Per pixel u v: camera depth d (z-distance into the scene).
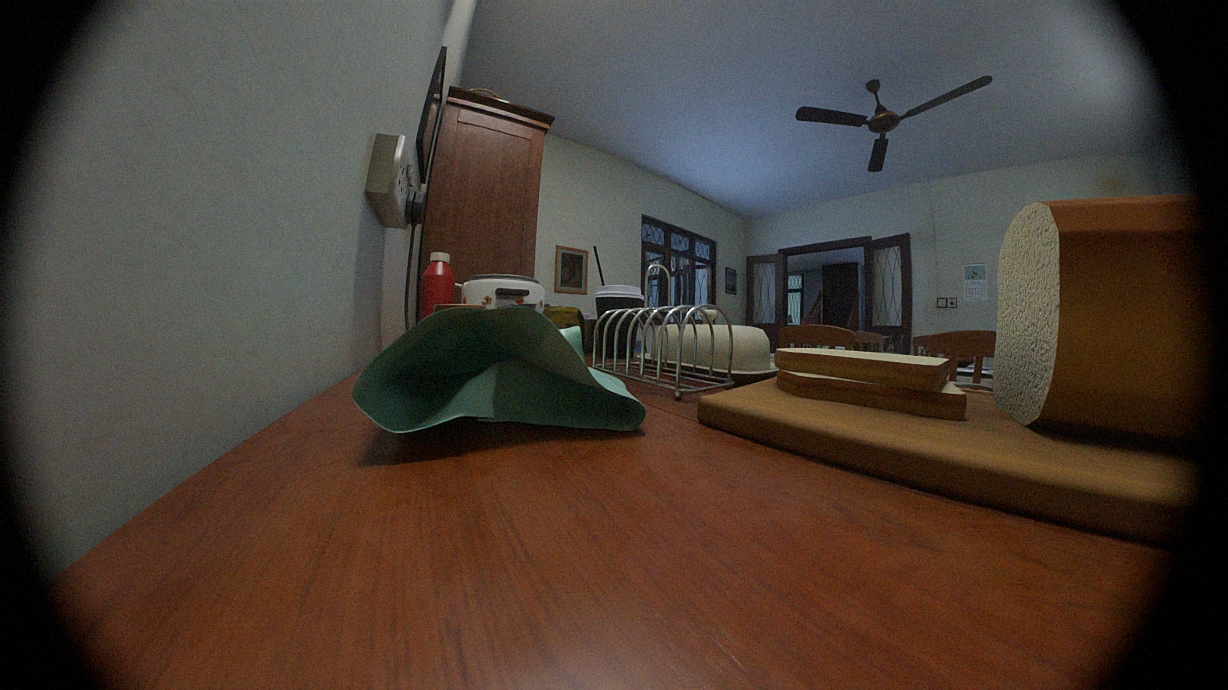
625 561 0.053
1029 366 0.059
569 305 2.532
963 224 1.691
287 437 0.084
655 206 3.034
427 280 0.713
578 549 0.057
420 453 0.096
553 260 2.416
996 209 1.380
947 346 0.714
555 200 2.378
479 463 0.095
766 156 2.355
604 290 0.452
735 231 3.972
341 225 0.204
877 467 0.074
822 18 0.859
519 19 1.098
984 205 1.474
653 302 3.160
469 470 0.089
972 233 1.627
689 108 1.866
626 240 2.836
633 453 0.111
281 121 0.086
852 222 2.762
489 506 0.070
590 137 2.351
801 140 1.989
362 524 0.052
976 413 0.082
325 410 0.124
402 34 0.215
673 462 0.103
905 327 2.193
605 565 0.052
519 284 0.655
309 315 0.159
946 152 1.441
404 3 0.181
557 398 0.176
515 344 0.148
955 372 0.695
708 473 0.093
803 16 0.887
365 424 0.115
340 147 0.167
